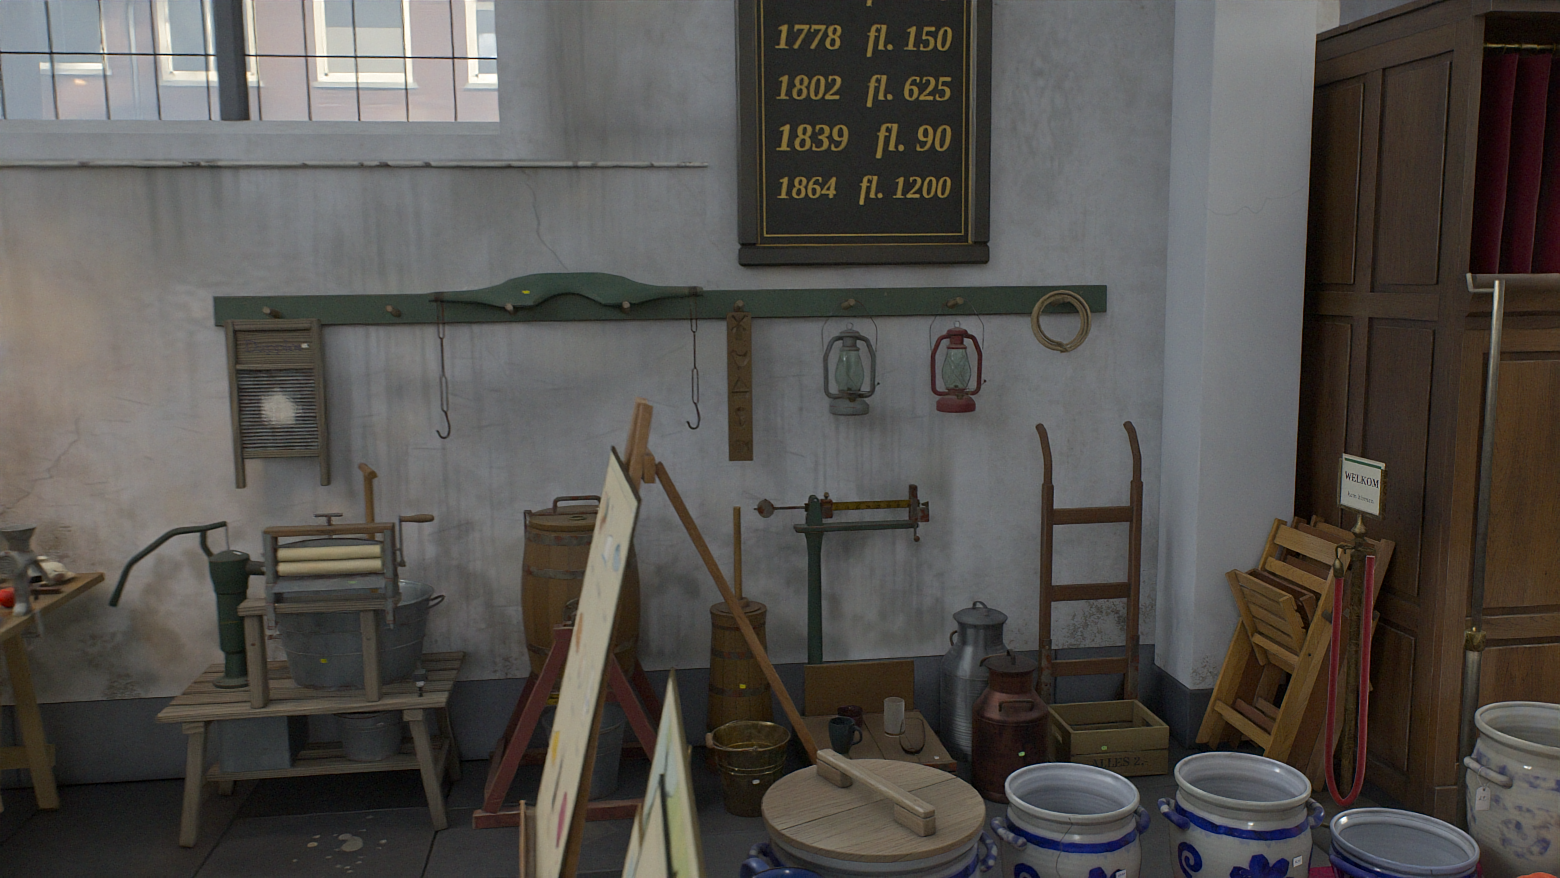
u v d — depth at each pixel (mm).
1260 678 4420
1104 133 4423
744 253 4257
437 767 3964
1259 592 4196
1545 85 3636
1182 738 4471
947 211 4361
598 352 4284
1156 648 4703
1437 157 3728
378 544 3710
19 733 4194
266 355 4062
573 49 4138
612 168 4207
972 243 4377
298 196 4082
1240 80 4152
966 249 4361
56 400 4066
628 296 4166
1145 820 1764
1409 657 3931
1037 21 4336
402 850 3736
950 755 4389
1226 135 4171
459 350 4220
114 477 4123
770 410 4394
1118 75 4402
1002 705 4000
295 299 4102
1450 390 3693
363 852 3726
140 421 4110
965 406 4312
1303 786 1783
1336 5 4476
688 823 1322
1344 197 4207
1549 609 3814
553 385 4279
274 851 3739
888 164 4310
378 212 4123
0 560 3520
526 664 4398
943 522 4538
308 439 4117
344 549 3689
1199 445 4311
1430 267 3774
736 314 4242
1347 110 4175
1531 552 3766
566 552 3883
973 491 4538
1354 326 4164
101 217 4009
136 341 4075
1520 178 3712
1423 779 3870
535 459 4305
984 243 4375
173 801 4105
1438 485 3758
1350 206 4174
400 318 4156
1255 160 4197
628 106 4187
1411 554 3906
